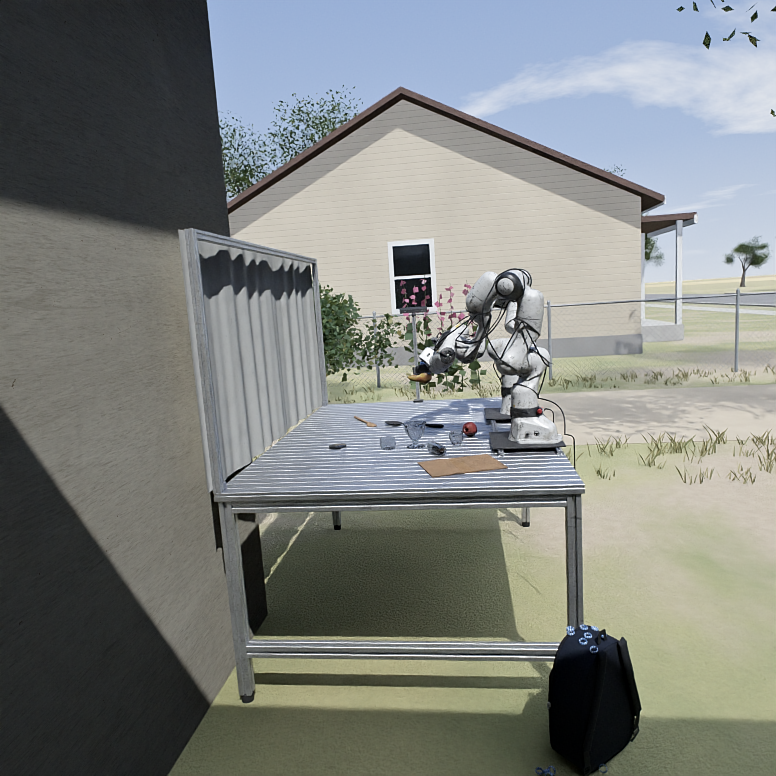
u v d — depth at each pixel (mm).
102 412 1715
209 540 2365
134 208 1929
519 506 2069
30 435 1432
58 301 1551
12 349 1388
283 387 3187
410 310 3739
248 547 2764
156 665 1941
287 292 3323
